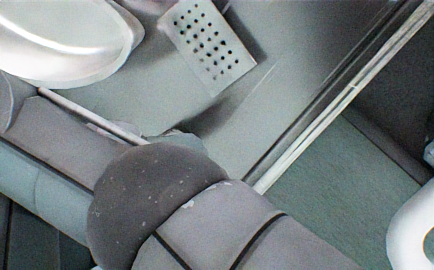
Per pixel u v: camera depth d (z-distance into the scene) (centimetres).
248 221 9.3
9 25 37.2
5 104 11.4
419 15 22.9
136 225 9.7
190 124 35.5
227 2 32.9
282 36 32.4
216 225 9.2
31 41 36.8
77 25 35.8
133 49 35.5
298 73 32.6
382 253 77.5
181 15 32.7
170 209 9.6
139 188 9.8
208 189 9.7
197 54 33.0
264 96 33.5
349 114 112.0
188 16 32.6
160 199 9.6
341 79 28.7
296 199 73.6
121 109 36.7
